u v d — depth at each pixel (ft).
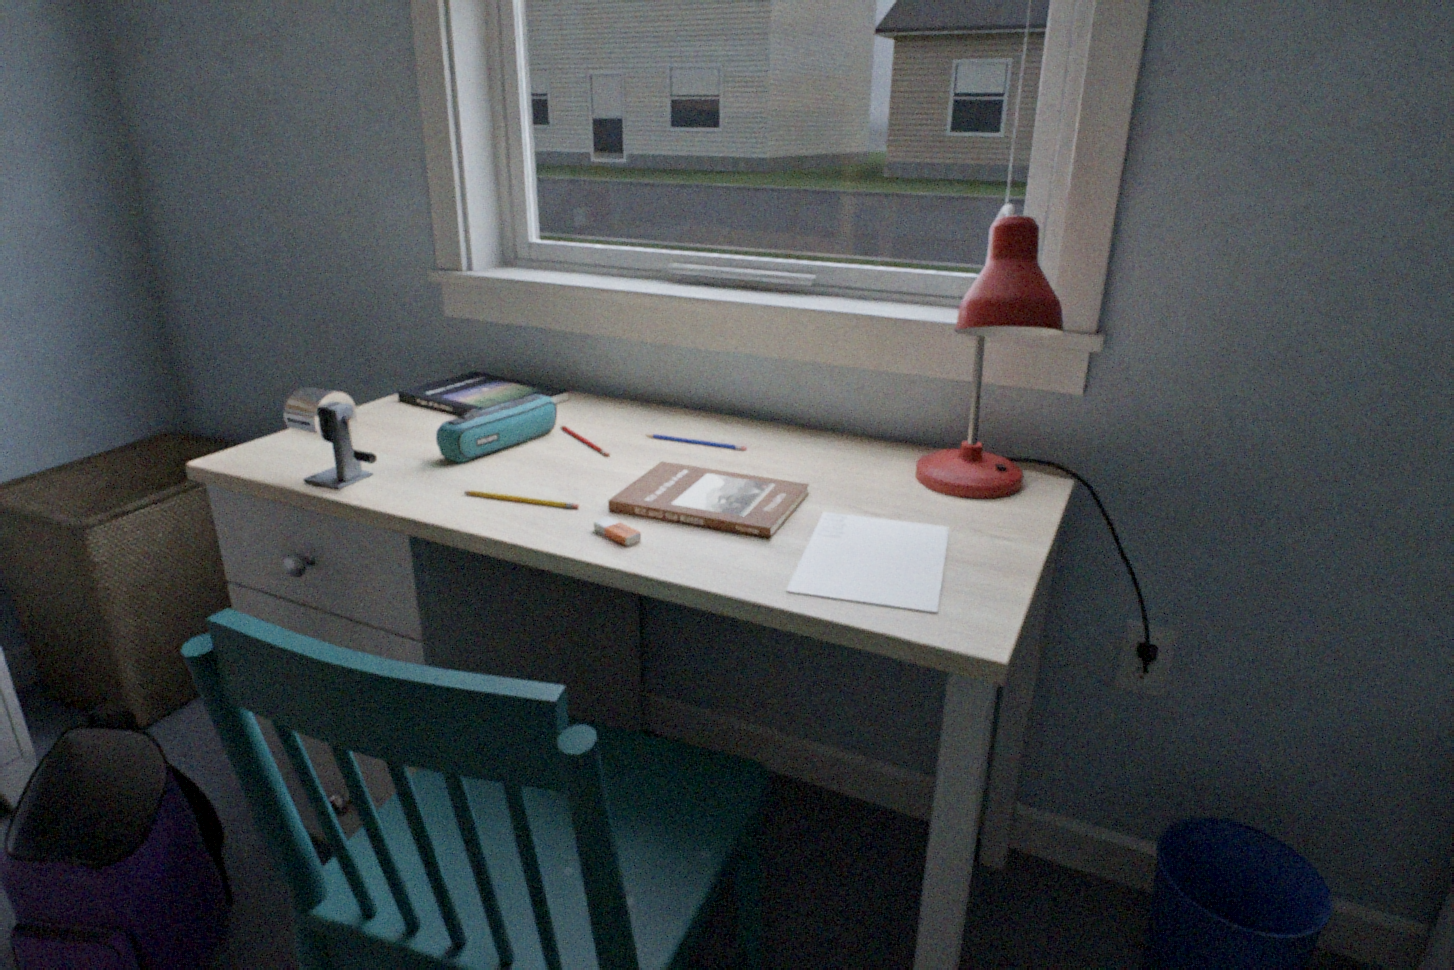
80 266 6.217
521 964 2.546
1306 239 3.566
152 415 6.841
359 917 2.689
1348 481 3.772
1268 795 4.342
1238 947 3.607
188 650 2.248
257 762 2.435
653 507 3.578
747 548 3.350
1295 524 3.911
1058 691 4.638
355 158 5.508
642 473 4.051
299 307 6.134
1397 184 3.389
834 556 3.281
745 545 3.374
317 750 4.472
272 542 4.085
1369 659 3.956
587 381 5.294
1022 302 3.148
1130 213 3.801
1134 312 3.916
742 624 5.375
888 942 4.427
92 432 6.472
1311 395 3.730
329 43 5.315
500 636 4.333
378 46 5.172
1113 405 4.076
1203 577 4.148
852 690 5.187
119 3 5.947
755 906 3.478
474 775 2.041
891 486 3.944
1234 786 4.400
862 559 3.261
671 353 4.987
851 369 4.562
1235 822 4.106
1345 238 3.510
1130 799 4.658
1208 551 4.102
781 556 3.292
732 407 4.930
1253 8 3.405
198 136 6.026
